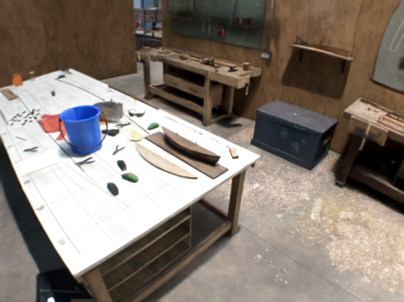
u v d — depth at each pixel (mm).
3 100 2676
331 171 3119
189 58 4041
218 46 4226
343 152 3425
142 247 1486
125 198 1409
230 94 4171
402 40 2402
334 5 2739
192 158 1744
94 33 5264
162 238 1751
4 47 4059
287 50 3450
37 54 4525
